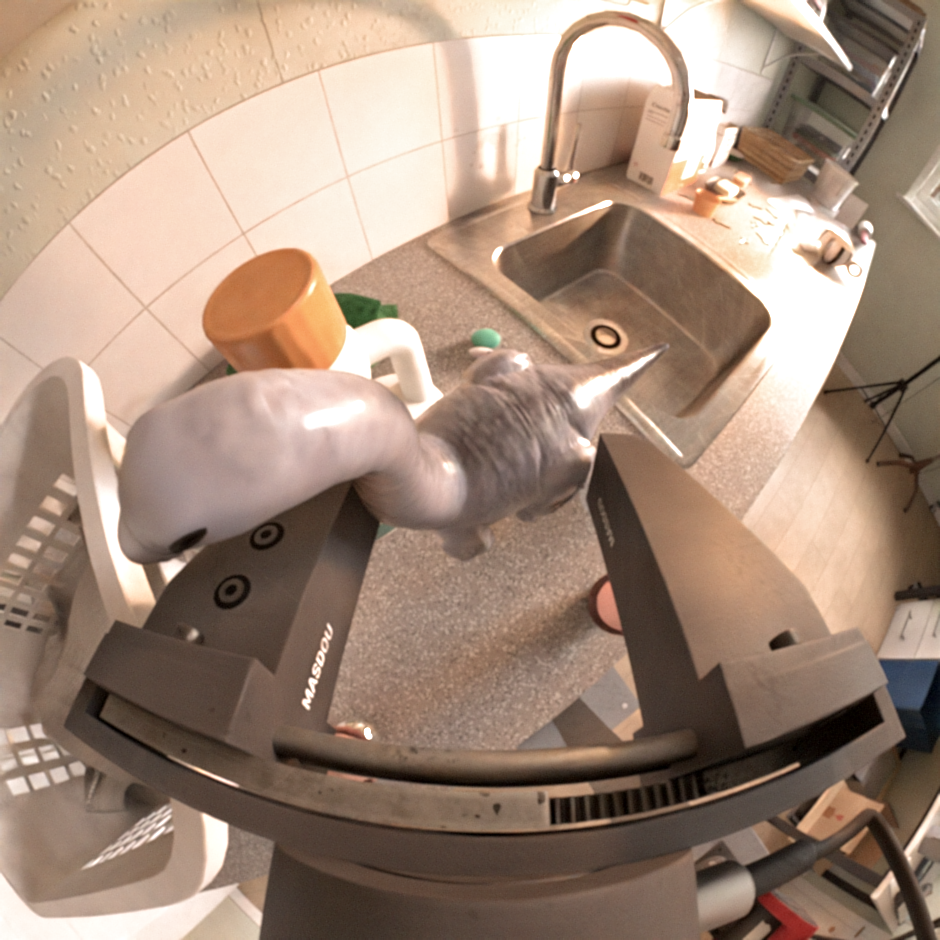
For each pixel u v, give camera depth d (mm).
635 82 408
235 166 256
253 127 232
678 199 562
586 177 572
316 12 153
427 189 444
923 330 843
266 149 263
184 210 256
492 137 416
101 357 295
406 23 207
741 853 203
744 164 677
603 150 551
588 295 676
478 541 111
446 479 88
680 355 624
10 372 195
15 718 163
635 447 93
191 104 170
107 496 127
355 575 85
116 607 104
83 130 109
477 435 97
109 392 334
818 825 565
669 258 565
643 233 573
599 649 319
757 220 556
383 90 275
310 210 365
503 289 462
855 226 626
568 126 459
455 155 416
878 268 925
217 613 54
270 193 311
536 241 526
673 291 608
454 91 319
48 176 113
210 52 134
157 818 182
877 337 1141
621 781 437
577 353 423
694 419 391
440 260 490
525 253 535
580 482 107
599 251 651
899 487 1210
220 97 183
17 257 137
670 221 526
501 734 296
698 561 61
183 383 424
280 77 202
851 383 1434
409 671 319
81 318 243
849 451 1297
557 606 335
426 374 257
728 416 390
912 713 538
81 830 134
